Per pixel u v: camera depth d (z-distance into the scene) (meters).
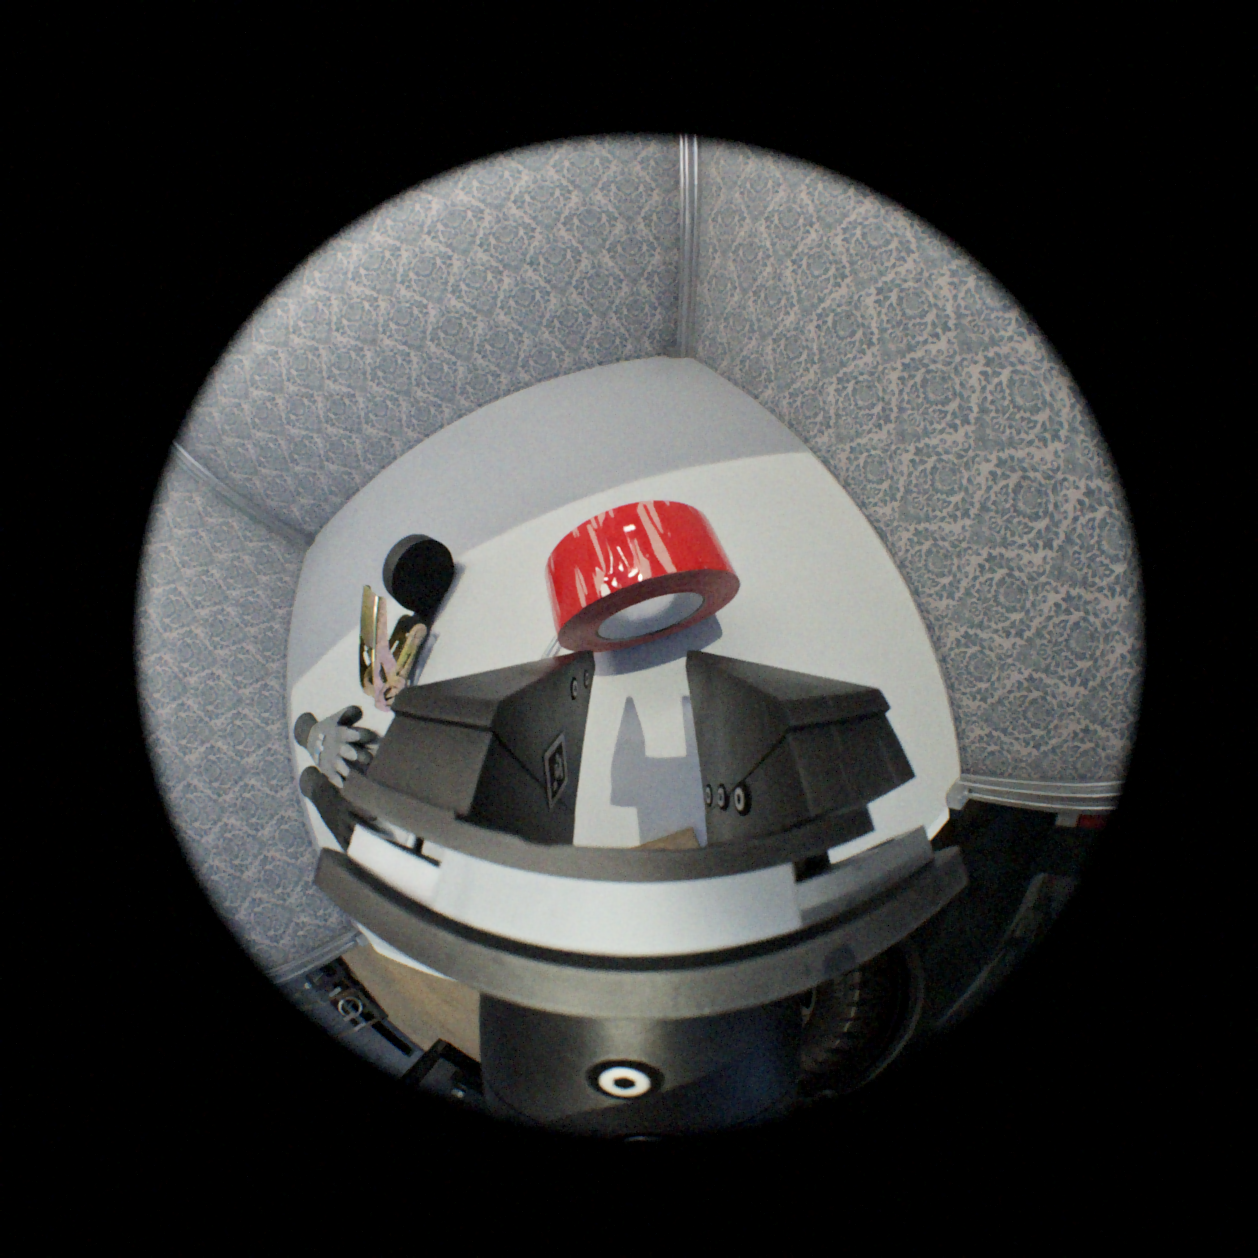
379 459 0.354
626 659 0.246
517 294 0.187
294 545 0.311
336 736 0.197
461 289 0.128
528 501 0.300
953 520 0.149
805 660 0.237
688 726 0.228
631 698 0.237
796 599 0.253
